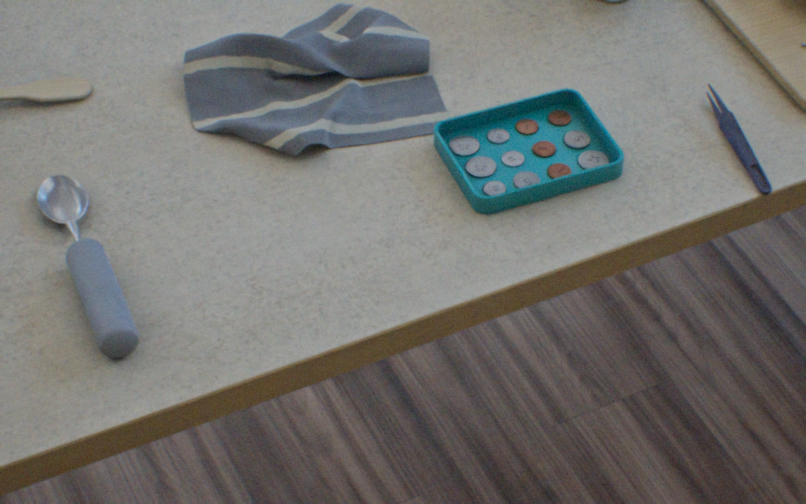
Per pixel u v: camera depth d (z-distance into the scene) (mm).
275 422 2271
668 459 2230
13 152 1508
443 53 1598
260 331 1368
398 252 1426
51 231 1443
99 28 1625
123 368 1342
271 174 1489
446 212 1458
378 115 1538
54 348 1355
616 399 2298
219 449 2241
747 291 2429
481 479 2209
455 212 1458
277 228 1445
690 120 1537
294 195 1471
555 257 1423
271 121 1525
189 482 2204
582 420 2274
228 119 1522
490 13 1639
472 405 2291
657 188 1478
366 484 2204
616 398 2299
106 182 1482
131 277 1407
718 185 1481
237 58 1562
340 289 1398
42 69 1585
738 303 2414
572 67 1585
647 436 2256
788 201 1494
